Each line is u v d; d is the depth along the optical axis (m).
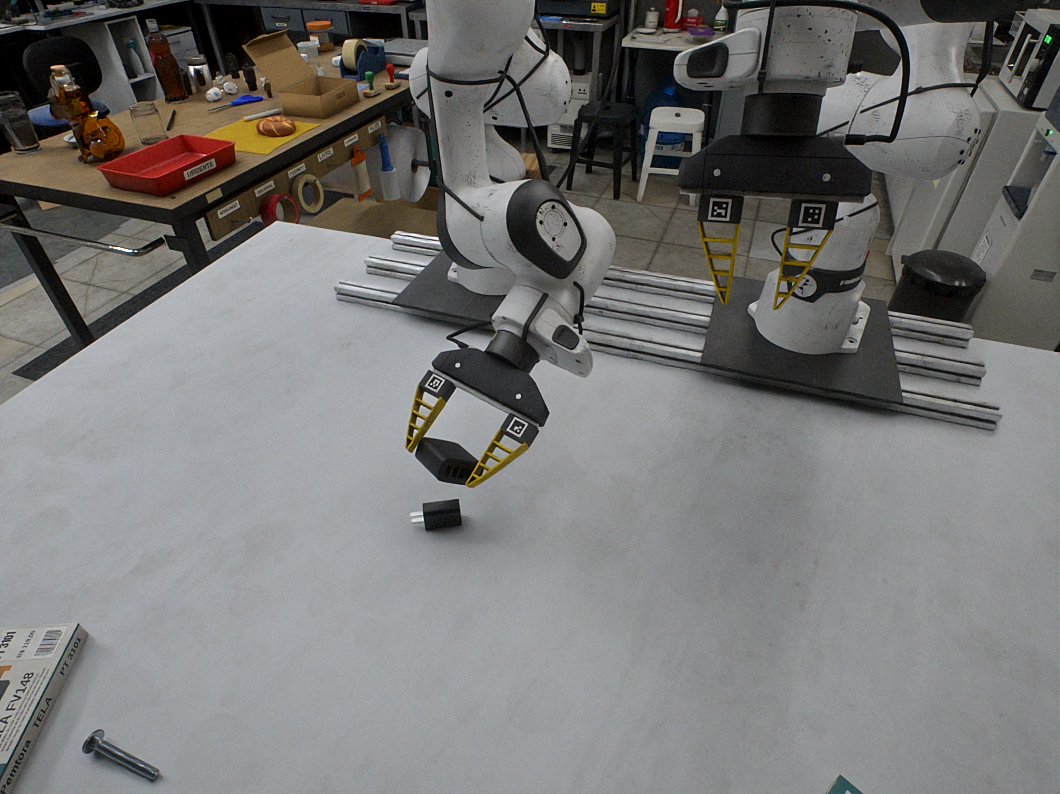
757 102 0.477
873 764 0.553
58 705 0.594
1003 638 0.643
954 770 0.548
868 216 0.841
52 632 0.627
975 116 0.710
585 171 3.939
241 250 1.318
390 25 4.519
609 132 4.168
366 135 2.007
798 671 0.619
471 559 0.723
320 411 0.922
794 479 0.816
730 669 0.621
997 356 1.022
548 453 0.854
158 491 0.803
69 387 0.968
